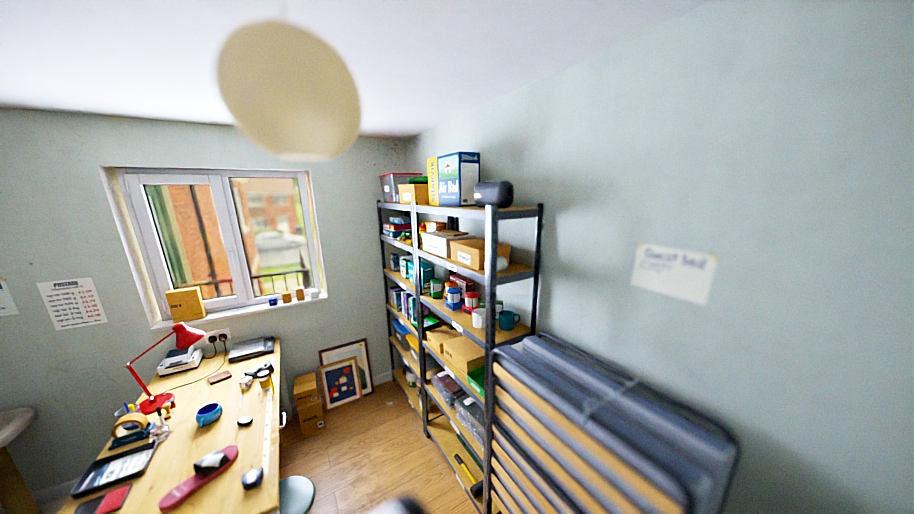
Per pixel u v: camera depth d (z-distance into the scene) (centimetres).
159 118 167.5
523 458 108.5
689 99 78.3
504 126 141.3
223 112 157.9
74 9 69.8
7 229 151.0
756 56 66.6
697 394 87.1
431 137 207.3
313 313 240.2
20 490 162.8
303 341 241.0
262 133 58.8
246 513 103.1
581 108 105.4
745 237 72.8
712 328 81.4
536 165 127.6
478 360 160.6
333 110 59.9
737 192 72.8
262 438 134.8
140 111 153.3
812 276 64.3
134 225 181.4
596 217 106.7
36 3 67.5
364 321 265.2
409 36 84.6
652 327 95.4
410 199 191.4
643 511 73.4
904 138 52.5
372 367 279.8
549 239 127.5
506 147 142.3
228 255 207.8
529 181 132.6
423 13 73.9
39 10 70.0
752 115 68.5
